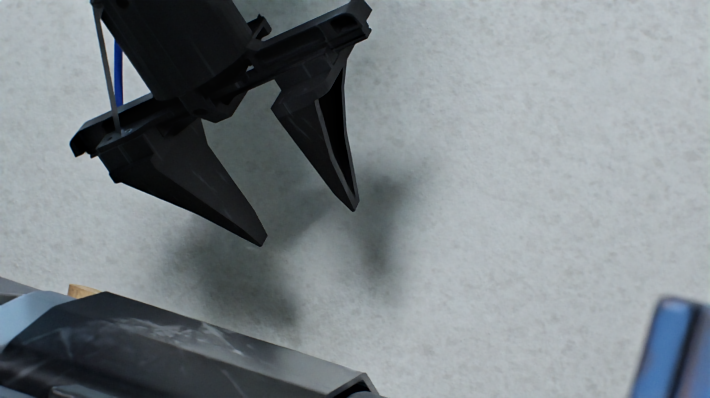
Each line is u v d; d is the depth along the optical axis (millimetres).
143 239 971
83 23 996
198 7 741
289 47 758
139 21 737
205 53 745
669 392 109
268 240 946
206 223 959
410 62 928
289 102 738
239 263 950
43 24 1004
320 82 734
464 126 915
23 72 1006
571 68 899
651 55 885
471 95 915
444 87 920
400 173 924
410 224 920
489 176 908
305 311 935
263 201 949
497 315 900
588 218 889
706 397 108
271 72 762
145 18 736
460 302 907
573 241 890
